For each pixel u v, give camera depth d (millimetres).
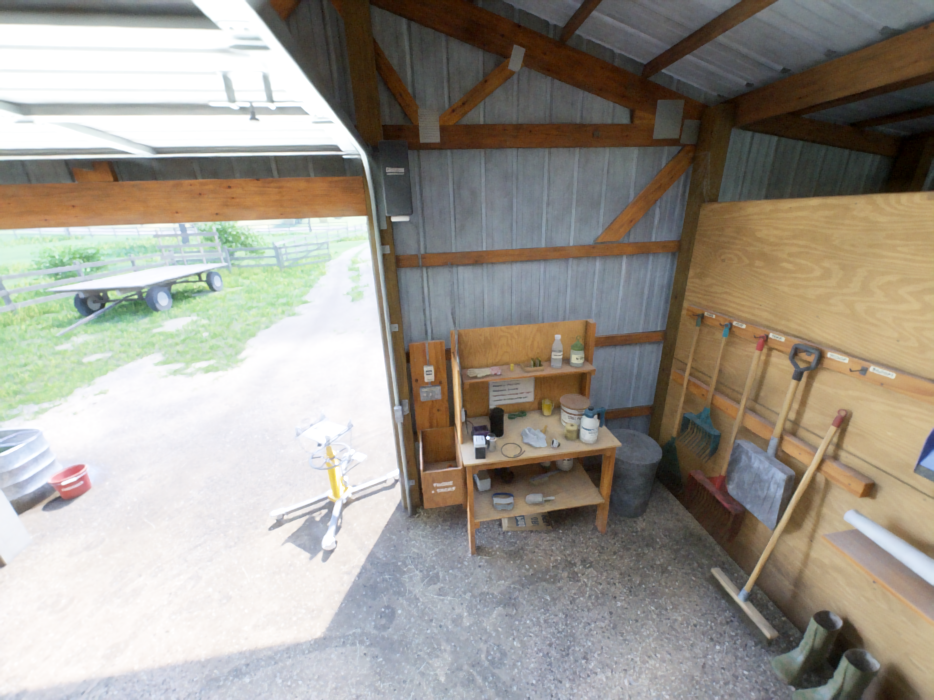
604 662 1923
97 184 1928
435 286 2578
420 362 2671
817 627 1757
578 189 2492
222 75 874
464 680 1870
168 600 2328
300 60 784
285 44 691
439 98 2183
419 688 1845
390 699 1807
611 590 2285
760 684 1810
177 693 1863
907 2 1412
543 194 2486
